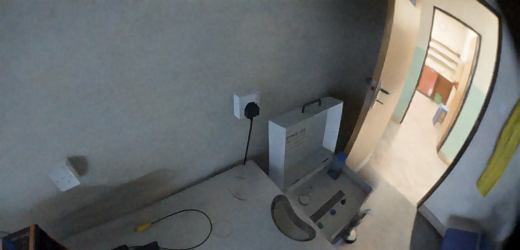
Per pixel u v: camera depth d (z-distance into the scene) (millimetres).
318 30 631
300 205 797
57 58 246
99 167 457
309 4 533
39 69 223
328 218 731
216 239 540
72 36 246
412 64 1699
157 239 526
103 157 451
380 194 1369
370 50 979
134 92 416
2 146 195
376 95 736
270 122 707
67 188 380
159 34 370
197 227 572
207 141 652
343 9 631
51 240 308
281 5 487
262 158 915
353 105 1263
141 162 542
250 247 519
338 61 826
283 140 674
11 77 166
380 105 874
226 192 683
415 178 1435
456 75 2211
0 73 131
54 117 304
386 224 1128
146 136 505
